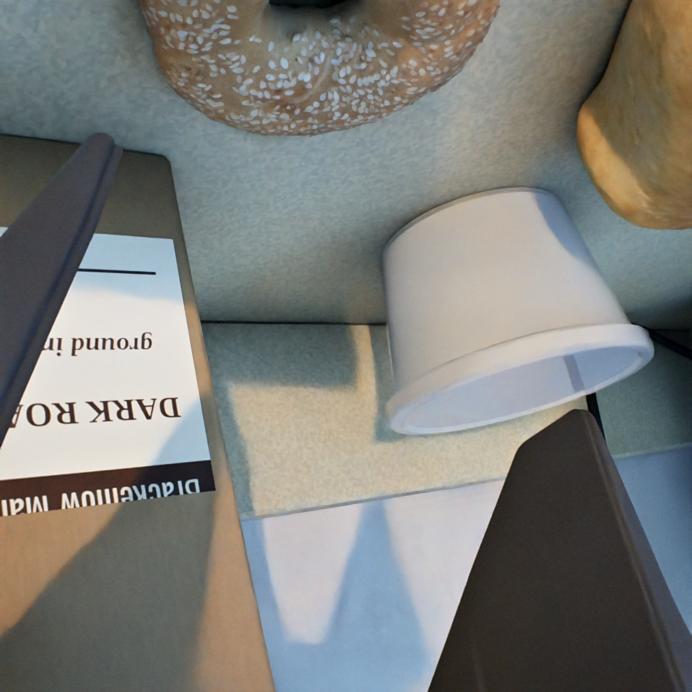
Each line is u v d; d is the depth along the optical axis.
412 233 0.325
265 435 0.359
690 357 0.533
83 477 0.176
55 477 0.172
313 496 0.361
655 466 0.568
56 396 0.180
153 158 0.225
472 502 0.449
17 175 0.197
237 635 0.182
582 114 0.245
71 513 0.171
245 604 0.186
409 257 0.349
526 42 0.215
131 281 0.203
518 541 0.098
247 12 0.153
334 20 0.173
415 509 0.423
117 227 0.208
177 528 0.184
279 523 0.372
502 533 0.101
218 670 0.176
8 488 0.166
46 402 0.178
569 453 0.097
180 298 0.210
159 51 0.166
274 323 0.389
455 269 0.377
